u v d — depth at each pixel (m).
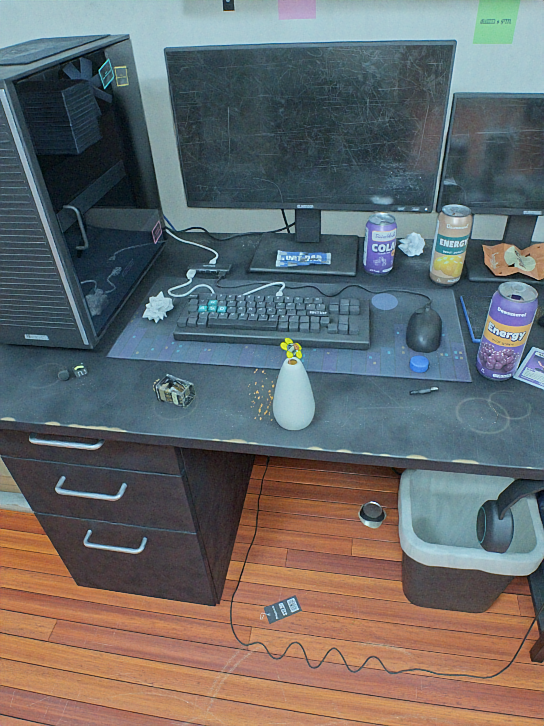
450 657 1.189
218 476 1.198
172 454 0.894
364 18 0.997
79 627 1.283
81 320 0.877
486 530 0.844
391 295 1.038
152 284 1.123
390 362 0.874
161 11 1.044
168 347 0.936
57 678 1.190
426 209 1.074
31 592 1.363
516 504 1.185
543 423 0.753
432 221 1.238
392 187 1.056
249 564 1.400
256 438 0.757
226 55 0.948
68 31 1.094
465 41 0.993
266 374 0.869
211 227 1.344
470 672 1.161
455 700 1.118
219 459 1.197
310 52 0.923
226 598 1.328
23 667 1.211
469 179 1.020
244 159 1.068
